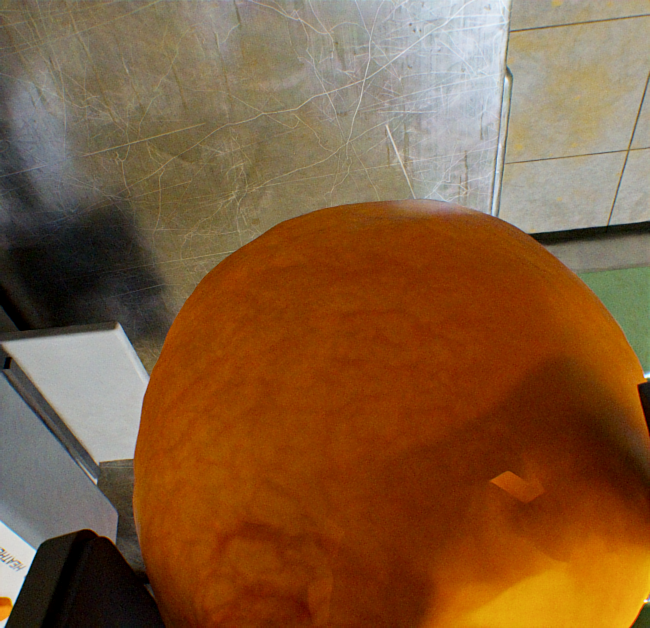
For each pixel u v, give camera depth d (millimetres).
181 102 296
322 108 302
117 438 427
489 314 87
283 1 265
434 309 86
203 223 350
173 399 94
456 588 78
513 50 1341
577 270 1655
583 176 1594
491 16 273
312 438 81
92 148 312
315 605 77
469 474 79
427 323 85
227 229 354
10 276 373
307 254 95
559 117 1466
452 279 89
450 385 82
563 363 88
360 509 79
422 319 86
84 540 98
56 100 293
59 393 386
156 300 394
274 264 97
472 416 81
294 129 310
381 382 82
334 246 95
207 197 337
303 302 90
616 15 1296
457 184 339
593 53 1354
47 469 375
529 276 93
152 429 96
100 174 324
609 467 86
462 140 319
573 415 86
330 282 91
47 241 355
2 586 372
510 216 1680
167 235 356
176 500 89
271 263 98
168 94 293
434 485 79
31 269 370
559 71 1381
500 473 80
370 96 298
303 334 88
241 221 351
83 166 320
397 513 78
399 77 292
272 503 81
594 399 89
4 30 268
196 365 93
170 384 95
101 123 302
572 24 1306
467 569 78
